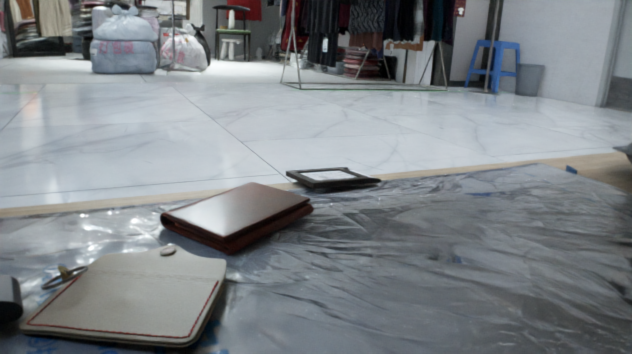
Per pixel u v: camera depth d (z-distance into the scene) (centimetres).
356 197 47.7
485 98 343.0
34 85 276.1
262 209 38.3
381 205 45.8
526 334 26.1
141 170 117.8
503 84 432.5
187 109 214.1
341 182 49.1
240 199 40.3
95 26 414.3
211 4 638.6
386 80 439.2
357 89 339.3
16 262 30.4
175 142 149.5
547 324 26.9
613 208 48.6
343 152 149.2
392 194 49.5
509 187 54.2
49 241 33.9
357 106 255.2
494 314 28.0
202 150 141.3
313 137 168.9
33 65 422.1
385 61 432.4
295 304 28.1
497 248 37.4
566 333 26.0
